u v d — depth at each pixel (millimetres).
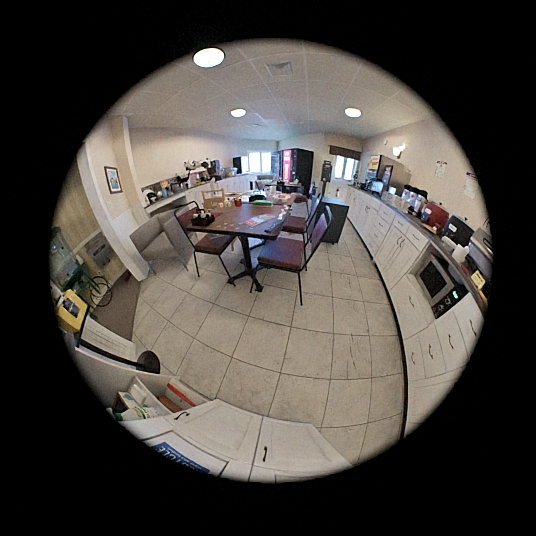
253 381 639
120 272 1317
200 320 990
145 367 494
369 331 850
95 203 431
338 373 635
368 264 1552
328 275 1419
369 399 400
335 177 3582
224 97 892
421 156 604
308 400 512
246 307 1125
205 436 122
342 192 3749
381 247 1312
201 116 1331
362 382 529
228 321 1009
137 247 1054
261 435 216
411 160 840
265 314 1073
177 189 1911
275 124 2374
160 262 1612
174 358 677
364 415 309
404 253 861
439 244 407
